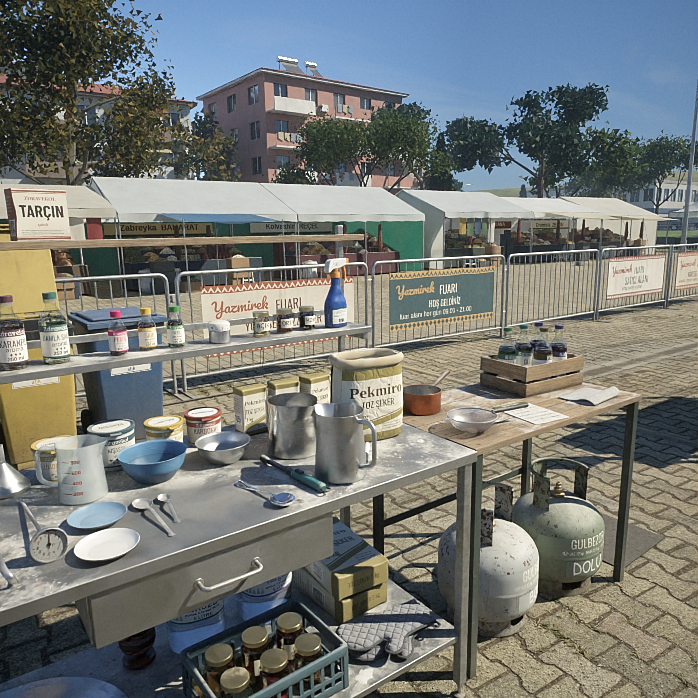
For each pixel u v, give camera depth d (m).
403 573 2.417
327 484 1.414
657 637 2.013
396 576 2.397
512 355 2.286
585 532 2.170
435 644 1.684
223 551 1.199
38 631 2.103
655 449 3.715
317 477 1.442
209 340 1.663
